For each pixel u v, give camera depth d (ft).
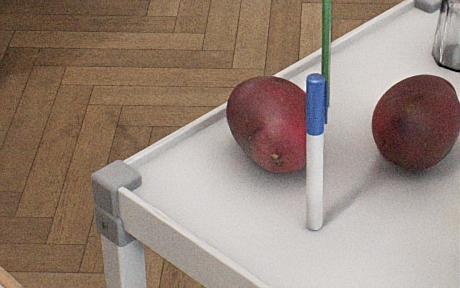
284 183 3.226
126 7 9.454
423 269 2.957
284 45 9.022
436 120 3.144
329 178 3.246
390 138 3.174
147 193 3.185
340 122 3.458
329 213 3.127
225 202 3.159
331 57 3.740
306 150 2.961
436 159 3.179
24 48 8.948
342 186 3.219
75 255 7.096
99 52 8.914
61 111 8.292
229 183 3.224
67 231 7.270
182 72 8.707
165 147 3.332
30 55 8.870
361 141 3.384
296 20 9.321
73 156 7.878
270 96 3.172
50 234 7.246
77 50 8.933
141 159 3.277
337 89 3.596
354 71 3.677
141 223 3.132
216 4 9.508
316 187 2.997
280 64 8.808
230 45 9.013
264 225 3.085
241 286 2.915
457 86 3.616
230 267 2.917
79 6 9.459
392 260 2.982
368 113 3.496
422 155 3.150
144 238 3.151
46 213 7.405
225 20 9.309
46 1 9.517
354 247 3.020
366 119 3.471
